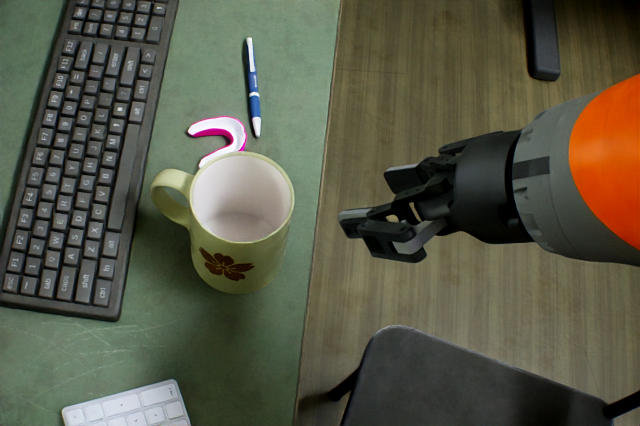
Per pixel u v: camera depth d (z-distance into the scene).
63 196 0.886
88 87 0.952
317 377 1.623
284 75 1.014
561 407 1.171
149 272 0.882
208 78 1.001
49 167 0.899
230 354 0.851
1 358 0.821
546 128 0.496
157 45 0.999
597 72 2.048
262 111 0.987
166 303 0.869
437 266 1.756
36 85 0.974
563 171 0.474
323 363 1.637
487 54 2.030
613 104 0.452
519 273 1.768
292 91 1.004
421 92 1.955
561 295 1.754
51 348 0.833
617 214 0.443
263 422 0.823
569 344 1.704
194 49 1.019
